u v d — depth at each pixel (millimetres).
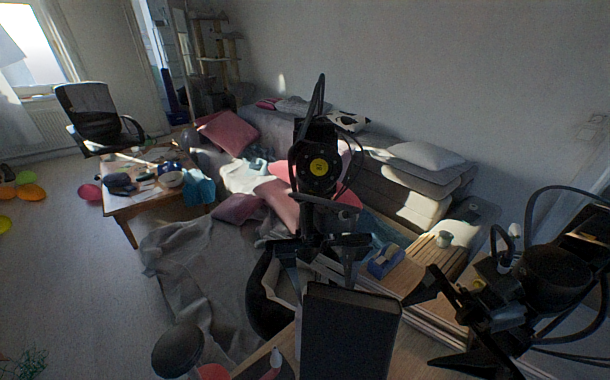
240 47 3632
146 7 4374
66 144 3428
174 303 1120
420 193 1540
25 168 3215
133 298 1603
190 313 1049
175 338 286
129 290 1654
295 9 2519
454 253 1235
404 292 706
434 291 393
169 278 1224
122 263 1853
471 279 1088
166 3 3094
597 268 346
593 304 1568
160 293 1634
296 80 2889
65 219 2305
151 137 4166
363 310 304
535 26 1262
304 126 355
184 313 1048
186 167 2275
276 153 2498
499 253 373
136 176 2125
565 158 1341
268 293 967
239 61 3798
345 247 381
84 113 2692
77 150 3607
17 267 1820
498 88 1463
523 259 308
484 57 1464
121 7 3293
